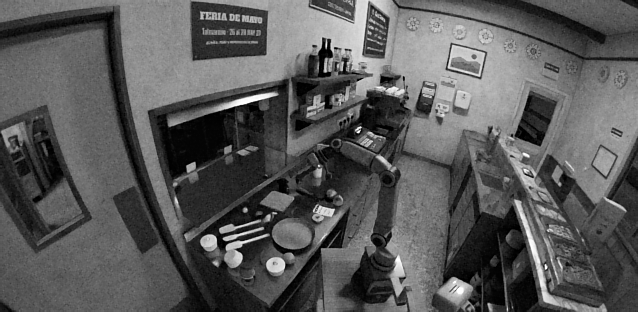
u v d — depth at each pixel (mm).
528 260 1037
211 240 1077
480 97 3312
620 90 1222
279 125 1670
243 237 1184
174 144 3072
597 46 1581
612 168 1346
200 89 938
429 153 4231
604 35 1368
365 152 841
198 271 1254
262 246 1146
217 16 849
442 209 2988
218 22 868
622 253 942
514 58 2720
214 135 3811
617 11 813
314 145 2180
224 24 900
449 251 2100
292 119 1709
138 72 653
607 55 1393
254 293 900
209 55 905
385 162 807
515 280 1074
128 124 682
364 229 2576
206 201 1166
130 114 676
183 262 1117
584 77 1997
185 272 1147
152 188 854
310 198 1549
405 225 2669
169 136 2913
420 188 3438
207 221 1042
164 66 740
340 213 1436
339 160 2074
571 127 2364
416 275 2020
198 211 1089
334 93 1921
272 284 953
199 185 1286
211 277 1146
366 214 2595
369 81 3064
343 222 1800
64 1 309
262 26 1108
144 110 730
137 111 704
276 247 1151
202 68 904
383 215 871
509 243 1363
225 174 1419
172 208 988
